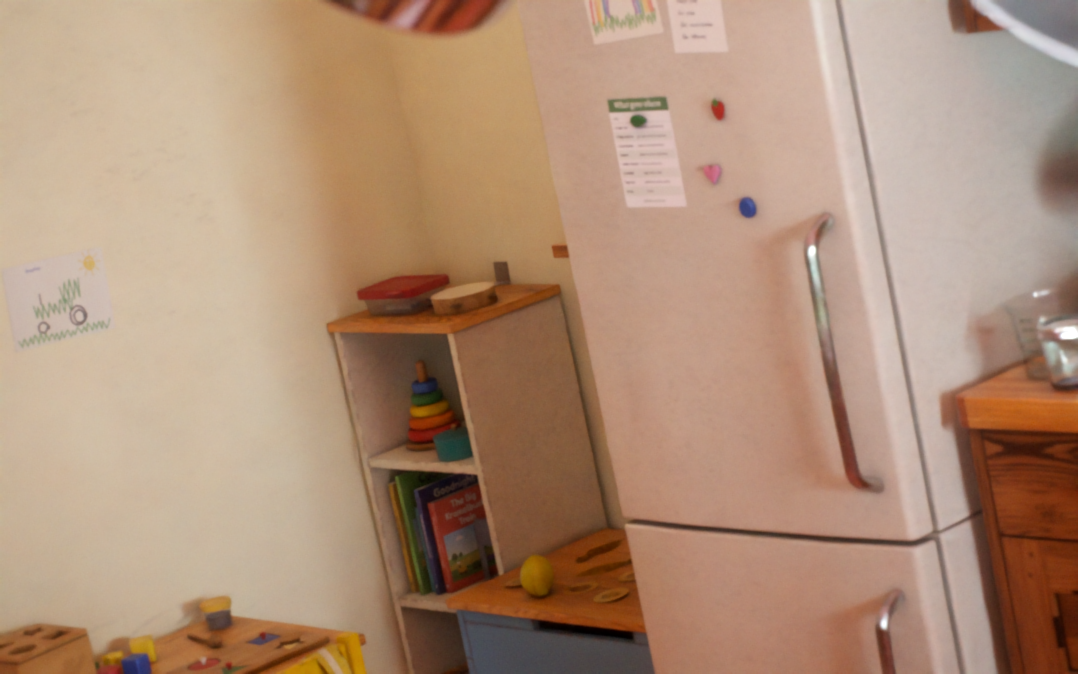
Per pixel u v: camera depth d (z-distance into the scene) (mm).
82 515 5224
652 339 4301
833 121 3929
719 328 4189
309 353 5555
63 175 5195
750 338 4147
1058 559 3983
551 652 5103
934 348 4056
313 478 5563
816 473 4123
